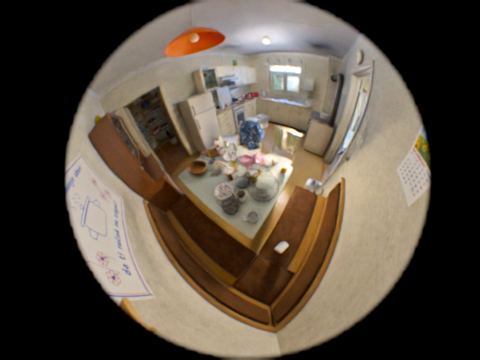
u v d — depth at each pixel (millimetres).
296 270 629
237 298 399
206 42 232
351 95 731
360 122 518
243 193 846
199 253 801
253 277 646
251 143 1673
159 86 1006
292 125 2892
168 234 686
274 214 1463
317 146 1995
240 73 2063
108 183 294
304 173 1877
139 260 208
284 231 901
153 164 1172
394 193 118
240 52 1629
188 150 2417
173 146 3152
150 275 189
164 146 2803
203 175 1064
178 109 1672
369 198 307
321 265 392
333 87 1379
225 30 433
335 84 1276
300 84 2137
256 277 644
